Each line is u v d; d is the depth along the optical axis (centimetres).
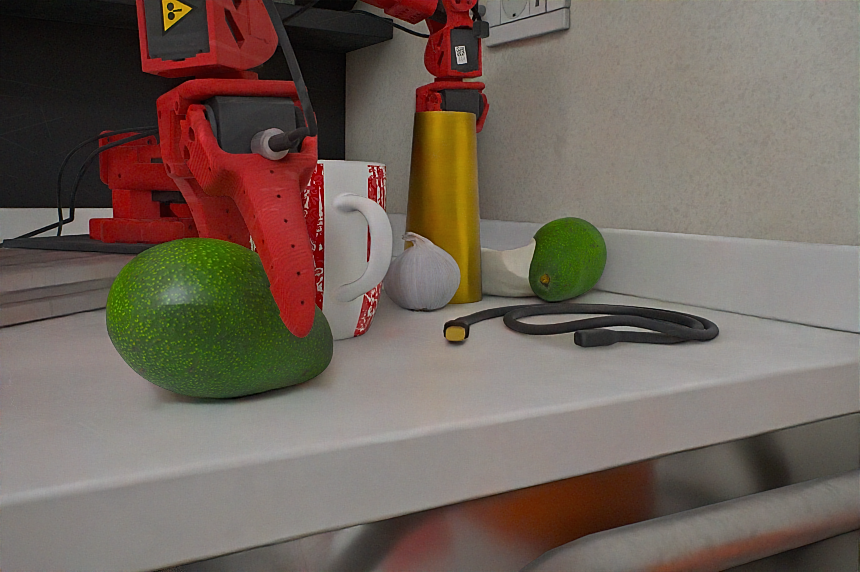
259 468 24.1
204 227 33.3
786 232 53.9
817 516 33.8
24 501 20.9
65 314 48.3
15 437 25.3
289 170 29.2
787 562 44.7
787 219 53.8
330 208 40.0
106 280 52.0
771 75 54.3
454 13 64.8
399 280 51.2
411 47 93.9
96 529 21.9
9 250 57.9
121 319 27.2
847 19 49.7
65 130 91.3
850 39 49.6
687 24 60.0
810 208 52.4
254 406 29.4
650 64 63.2
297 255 27.9
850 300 47.2
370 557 30.4
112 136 63.4
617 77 66.3
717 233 58.6
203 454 24.1
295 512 24.9
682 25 60.4
